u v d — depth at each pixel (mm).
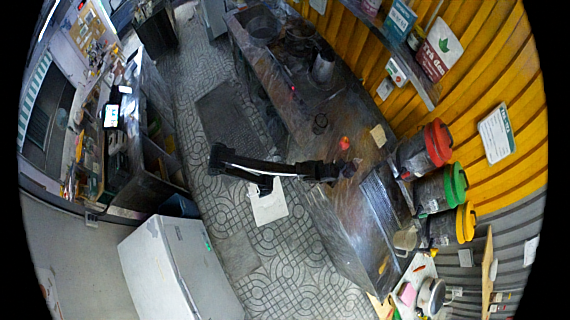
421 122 700
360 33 882
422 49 435
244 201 1649
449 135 425
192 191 1632
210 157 519
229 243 1497
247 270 1423
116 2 2237
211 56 2294
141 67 1085
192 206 1457
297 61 1081
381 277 717
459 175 399
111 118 731
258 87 1907
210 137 1843
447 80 453
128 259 607
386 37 521
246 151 1824
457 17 255
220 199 1635
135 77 1016
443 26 296
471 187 411
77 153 1052
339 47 1127
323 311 1301
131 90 929
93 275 281
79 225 310
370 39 834
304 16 1272
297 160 1138
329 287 1395
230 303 1083
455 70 385
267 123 1757
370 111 1063
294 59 1086
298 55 1074
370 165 944
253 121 1948
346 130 1011
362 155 962
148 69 1272
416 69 482
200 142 1823
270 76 1112
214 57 2286
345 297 1351
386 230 808
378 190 888
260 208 1626
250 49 1199
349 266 998
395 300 690
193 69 2199
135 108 907
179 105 1977
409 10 395
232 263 1433
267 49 1128
